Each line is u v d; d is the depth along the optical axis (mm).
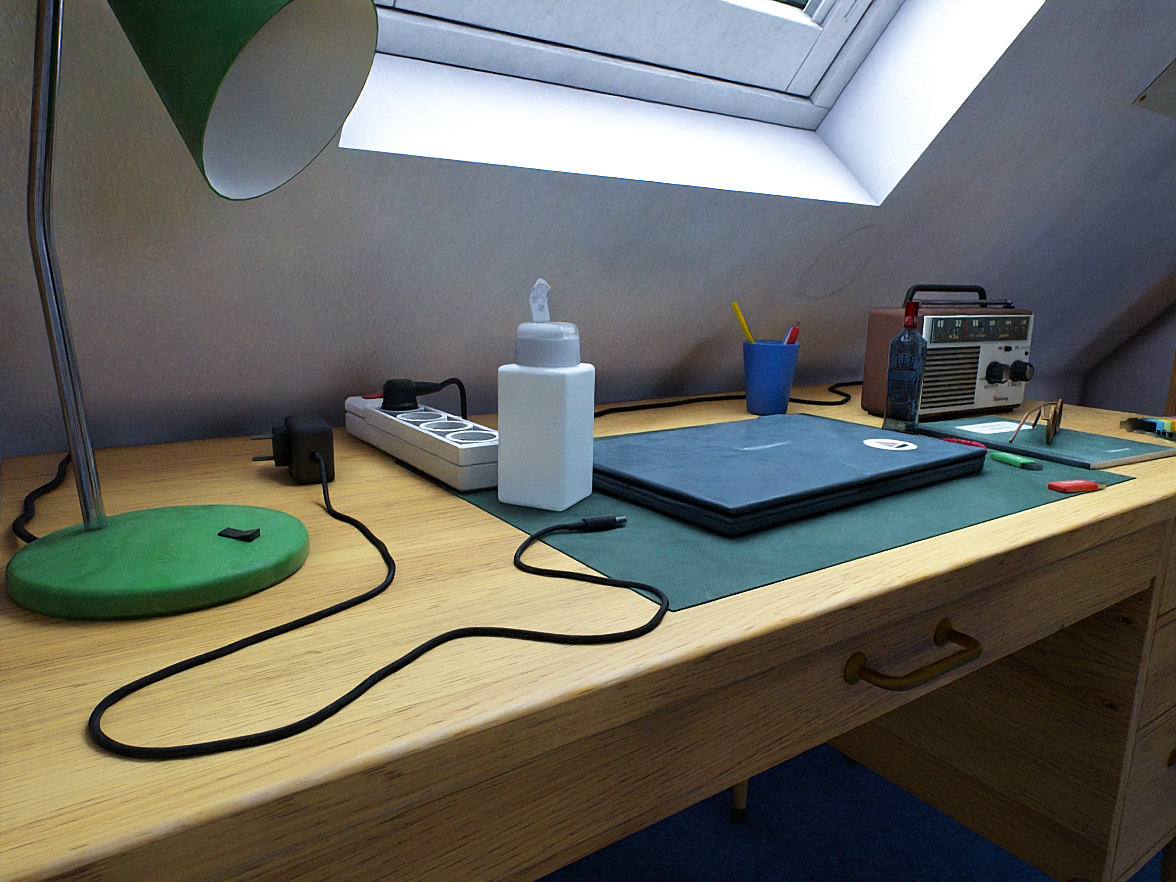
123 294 693
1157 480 753
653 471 642
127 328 723
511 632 398
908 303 903
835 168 1093
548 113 850
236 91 459
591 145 846
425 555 511
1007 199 1208
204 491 644
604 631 408
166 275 695
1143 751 866
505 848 375
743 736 463
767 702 470
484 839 367
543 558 510
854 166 1100
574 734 354
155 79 392
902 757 1066
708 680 398
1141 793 887
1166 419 994
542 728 342
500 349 983
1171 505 715
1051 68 987
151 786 279
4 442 772
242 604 430
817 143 1123
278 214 692
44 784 278
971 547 550
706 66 981
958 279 1363
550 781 384
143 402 806
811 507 604
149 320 726
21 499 611
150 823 260
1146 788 894
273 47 458
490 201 781
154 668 360
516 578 476
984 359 1070
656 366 1175
